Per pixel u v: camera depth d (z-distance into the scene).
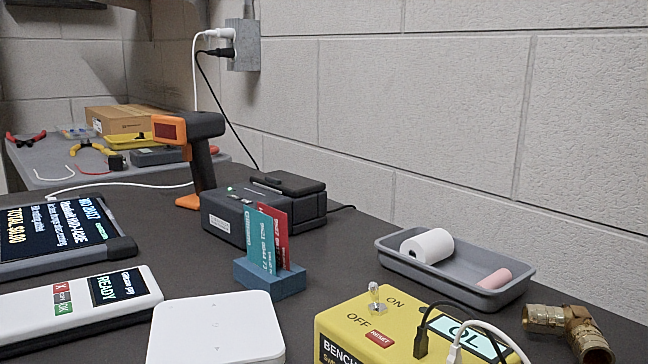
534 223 0.566
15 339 0.387
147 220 0.706
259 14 0.977
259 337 0.389
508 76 0.562
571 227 0.531
